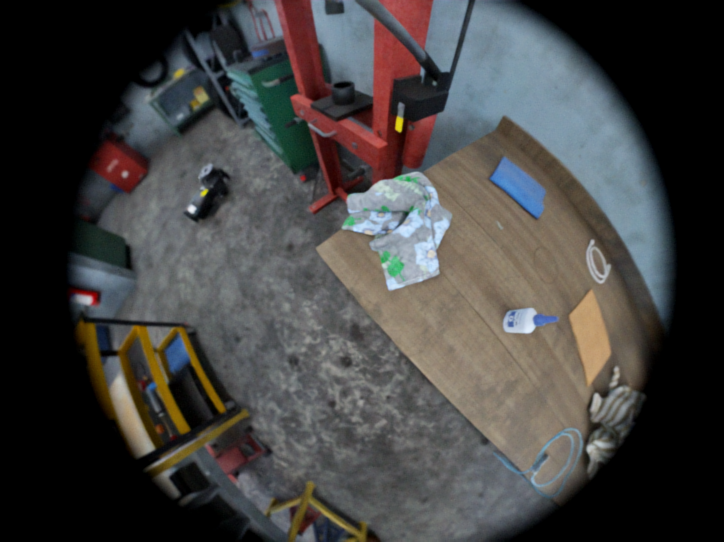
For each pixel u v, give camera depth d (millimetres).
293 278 1225
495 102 380
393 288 299
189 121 2027
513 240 329
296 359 1078
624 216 247
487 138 422
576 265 316
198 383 776
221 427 686
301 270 1239
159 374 568
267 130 947
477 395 251
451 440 913
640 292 256
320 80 566
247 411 952
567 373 248
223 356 1057
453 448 892
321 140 904
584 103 191
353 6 342
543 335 275
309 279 1223
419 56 219
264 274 1230
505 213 347
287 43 363
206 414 792
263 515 404
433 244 286
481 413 241
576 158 296
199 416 780
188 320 1116
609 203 274
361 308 1174
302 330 1132
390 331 284
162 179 1604
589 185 304
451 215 327
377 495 783
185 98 1660
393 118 415
